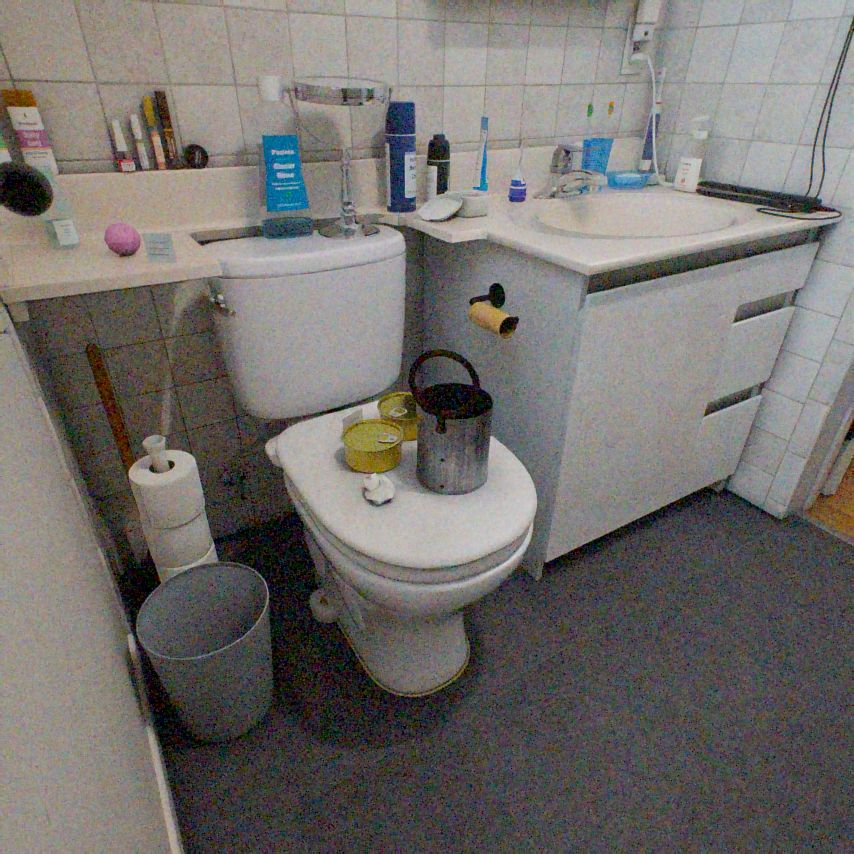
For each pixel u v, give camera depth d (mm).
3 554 409
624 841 947
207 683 960
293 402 1179
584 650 1245
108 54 972
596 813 979
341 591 1180
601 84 1499
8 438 568
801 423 1490
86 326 1131
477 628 1288
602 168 1597
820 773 1045
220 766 1036
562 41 1387
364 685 1168
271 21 1067
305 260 1048
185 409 1308
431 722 1105
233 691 999
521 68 1362
